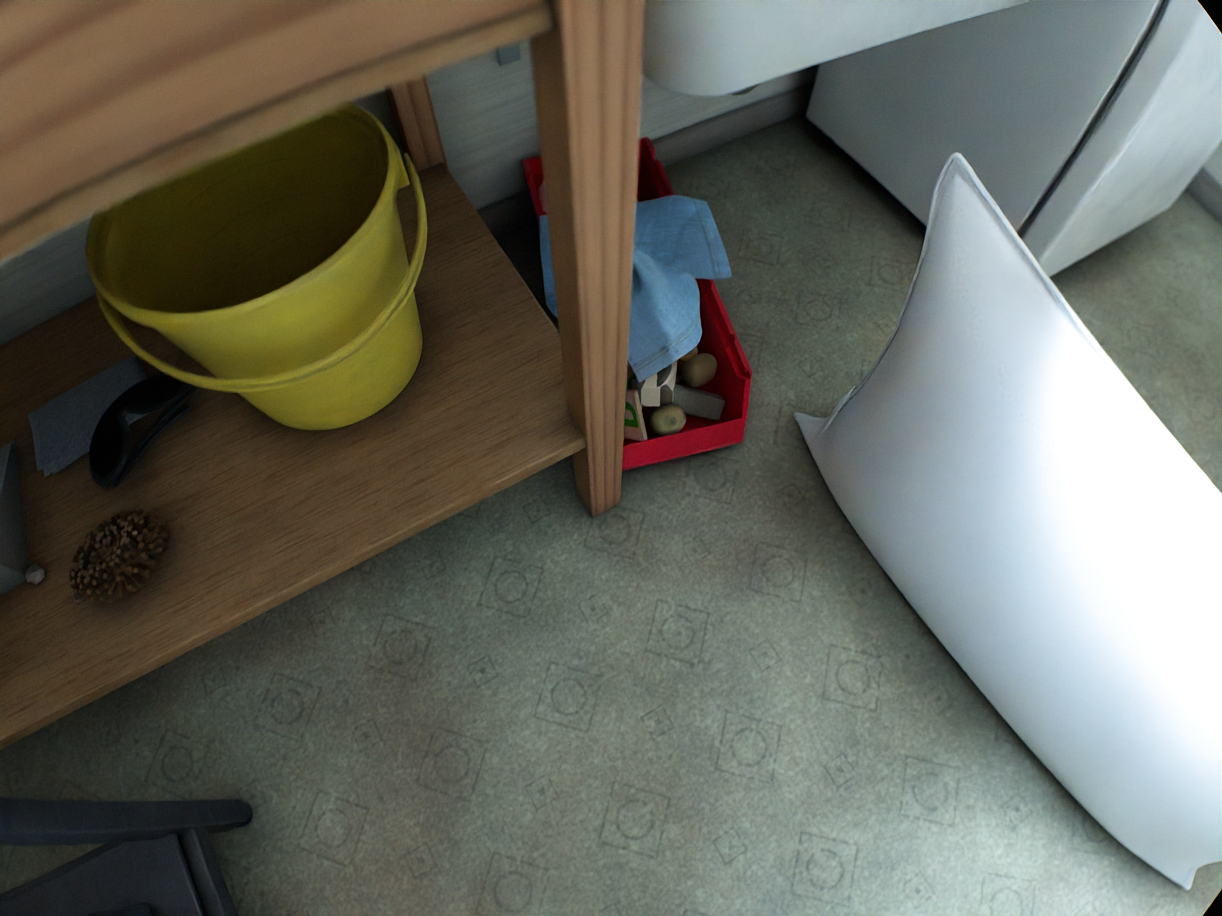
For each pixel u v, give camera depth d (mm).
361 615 808
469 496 636
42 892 533
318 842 693
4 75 185
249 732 746
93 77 206
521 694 764
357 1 236
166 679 773
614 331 517
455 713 755
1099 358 471
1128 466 463
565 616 803
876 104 998
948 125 899
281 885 673
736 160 1156
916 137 961
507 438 663
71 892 536
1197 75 621
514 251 1067
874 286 1023
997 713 739
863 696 754
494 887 674
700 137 1135
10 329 756
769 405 930
